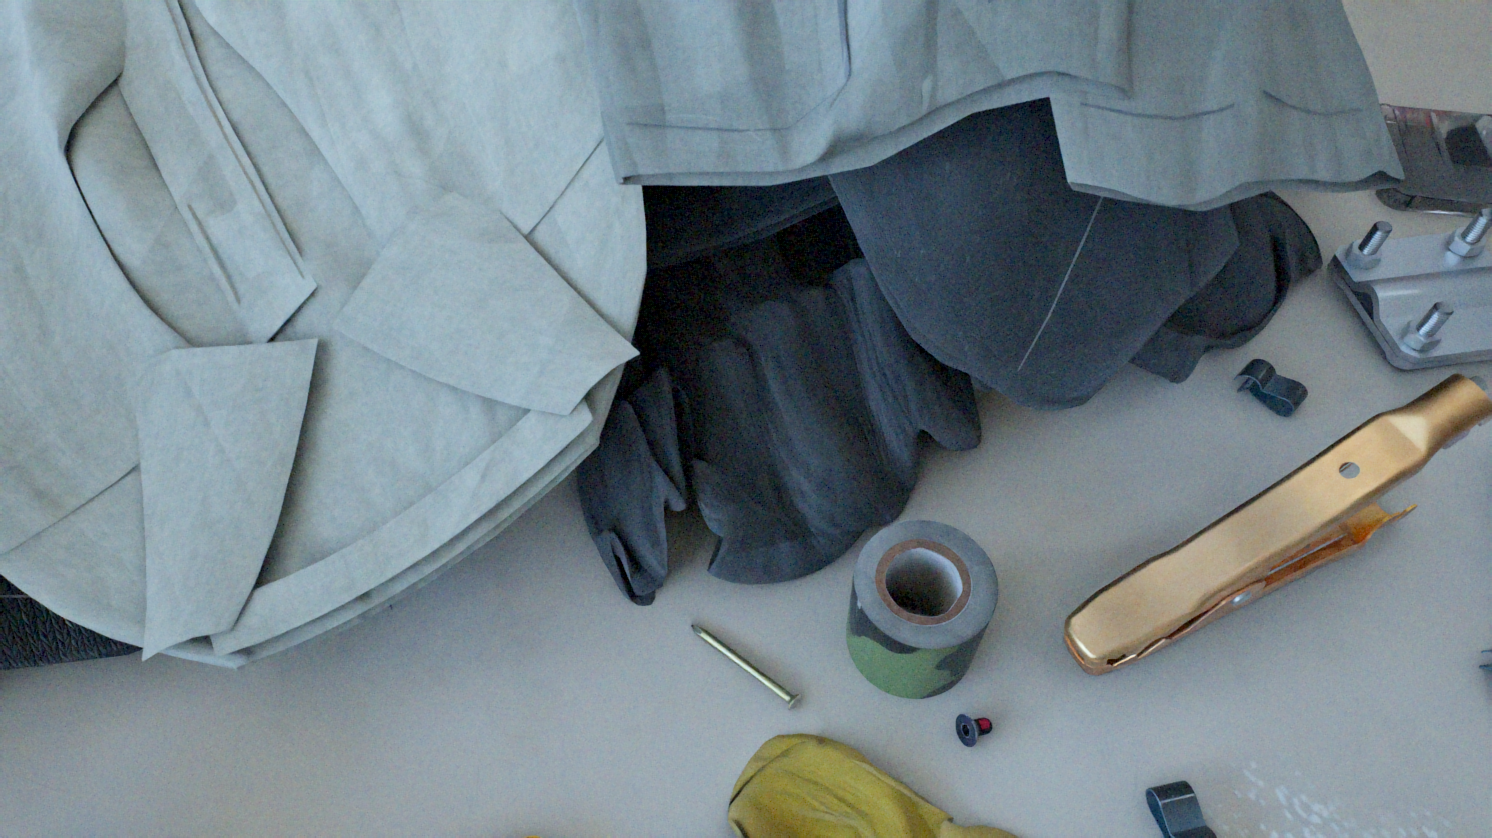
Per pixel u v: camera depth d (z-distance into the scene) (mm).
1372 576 365
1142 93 274
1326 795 320
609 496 370
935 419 368
